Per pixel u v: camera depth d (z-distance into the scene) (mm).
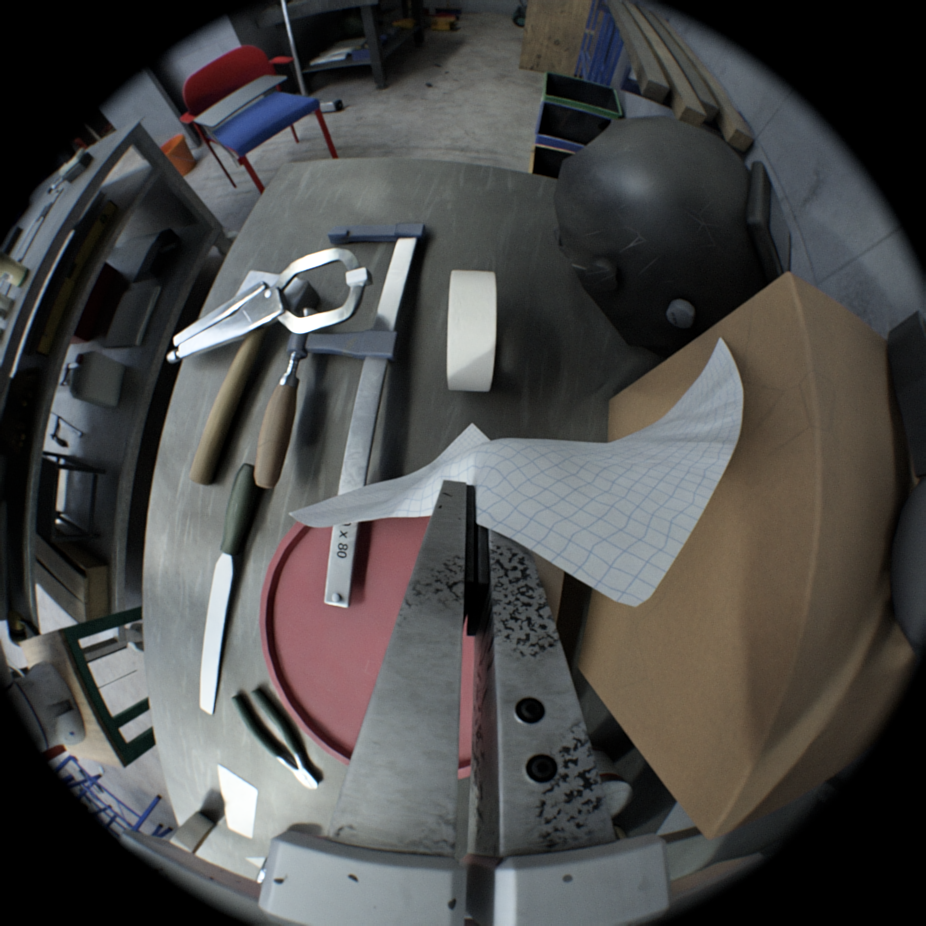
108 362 970
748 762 91
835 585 96
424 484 132
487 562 69
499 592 60
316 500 371
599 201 228
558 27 1129
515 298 392
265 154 1475
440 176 415
